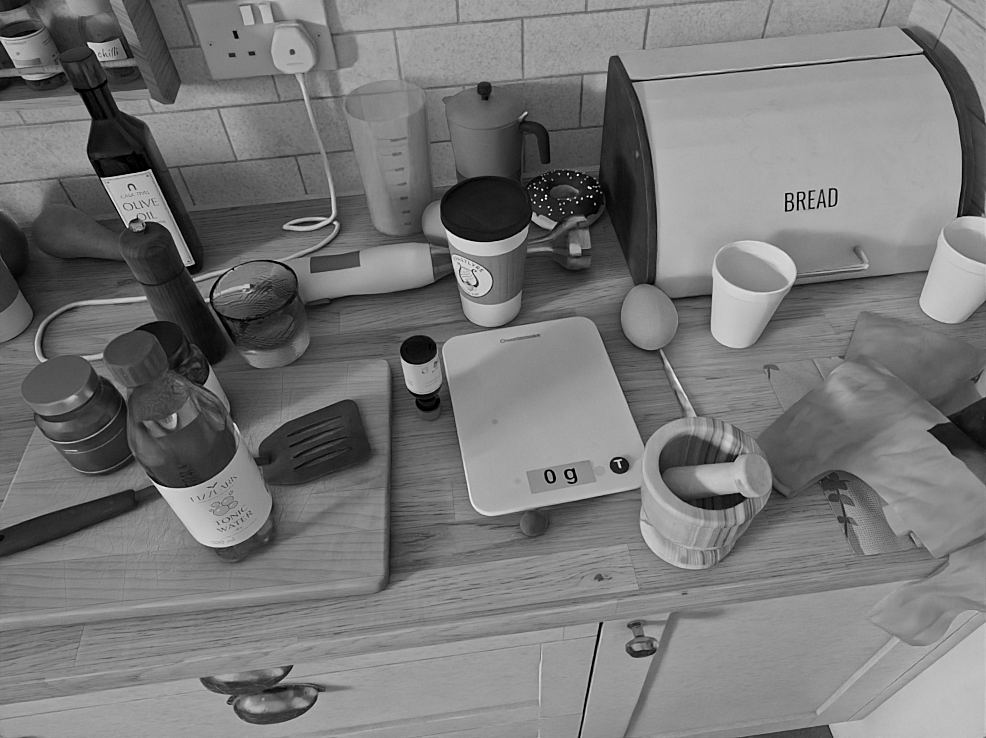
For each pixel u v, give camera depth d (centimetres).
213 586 58.6
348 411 68.8
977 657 90.8
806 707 113.2
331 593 58.9
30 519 61.8
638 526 63.1
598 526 63.2
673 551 60.0
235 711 74.6
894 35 83.4
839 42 82.8
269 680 66.7
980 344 75.8
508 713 92.6
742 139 75.5
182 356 60.9
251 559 60.1
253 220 94.2
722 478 54.3
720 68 79.7
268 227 93.1
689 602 60.6
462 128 81.0
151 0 76.6
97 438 62.3
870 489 64.7
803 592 62.2
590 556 61.4
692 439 59.5
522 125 81.9
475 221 69.7
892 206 77.4
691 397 72.4
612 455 66.0
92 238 86.5
